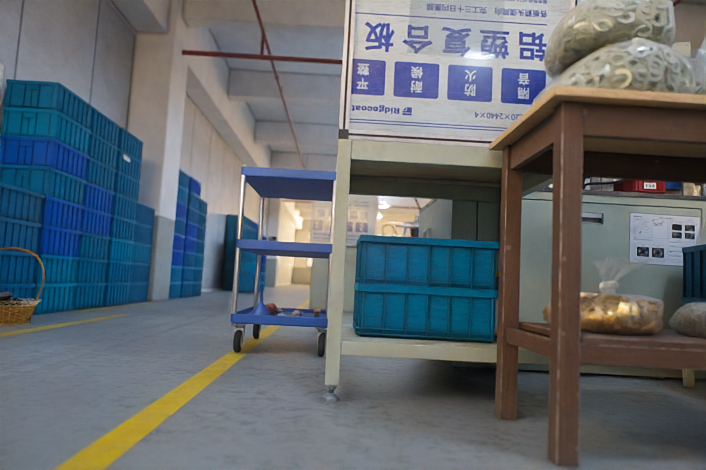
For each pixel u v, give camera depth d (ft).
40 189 11.776
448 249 5.453
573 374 3.404
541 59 5.202
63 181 12.435
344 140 5.041
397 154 5.042
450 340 5.387
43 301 11.816
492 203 7.171
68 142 12.565
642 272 7.140
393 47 5.174
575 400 3.390
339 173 5.012
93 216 14.096
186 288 23.058
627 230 7.186
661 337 3.738
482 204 7.167
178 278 21.944
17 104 11.933
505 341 4.569
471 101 5.146
